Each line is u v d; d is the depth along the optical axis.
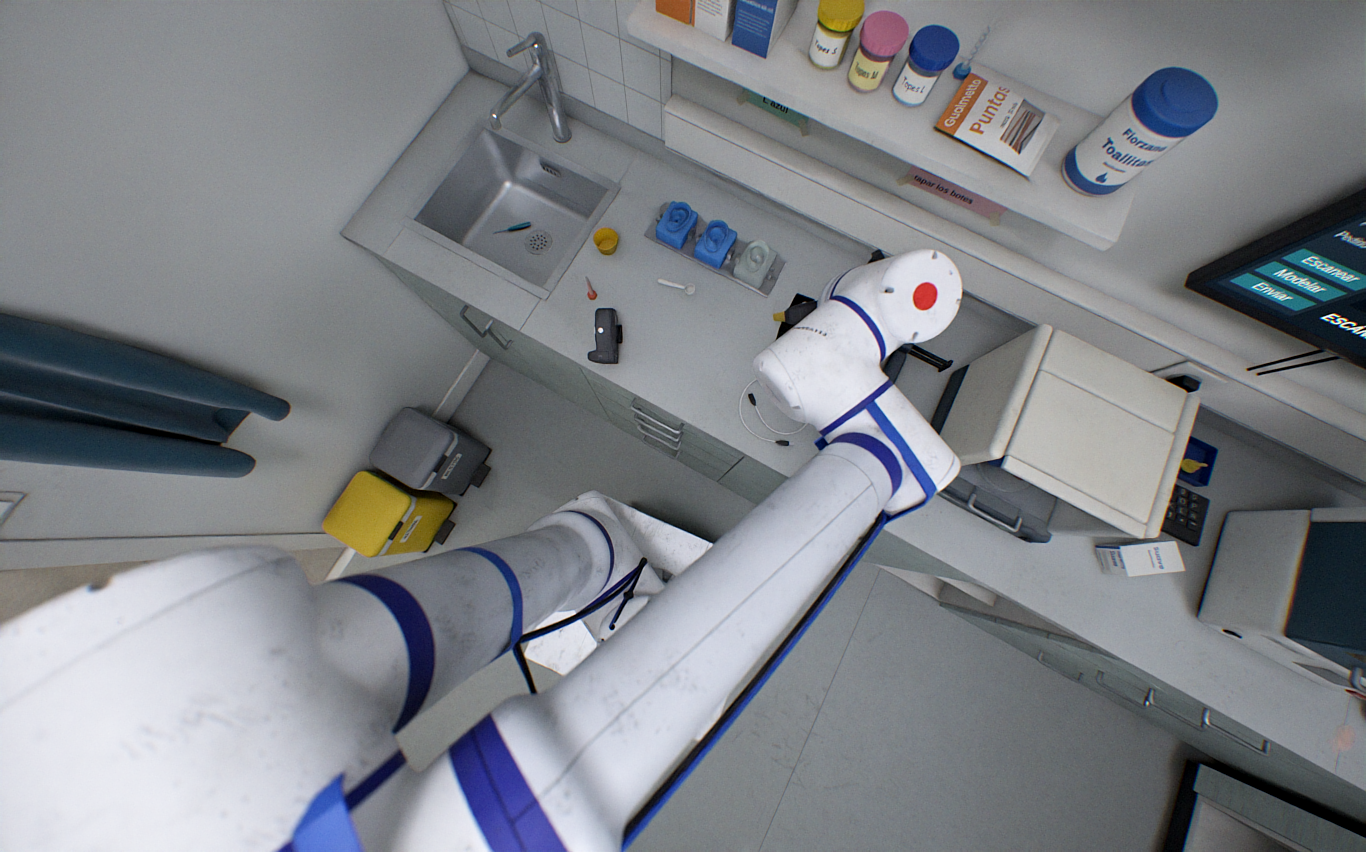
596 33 0.932
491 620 0.376
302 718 0.202
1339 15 0.474
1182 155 0.639
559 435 1.926
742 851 1.615
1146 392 0.758
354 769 0.206
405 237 1.109
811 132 0.895
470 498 1.867
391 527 1.499
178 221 0.830
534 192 1.337
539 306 1.074
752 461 1.107
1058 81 0.636
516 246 1.311
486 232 1.318
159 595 0.194
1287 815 1.358
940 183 0.850
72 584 1.784
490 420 1.937
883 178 0.904
